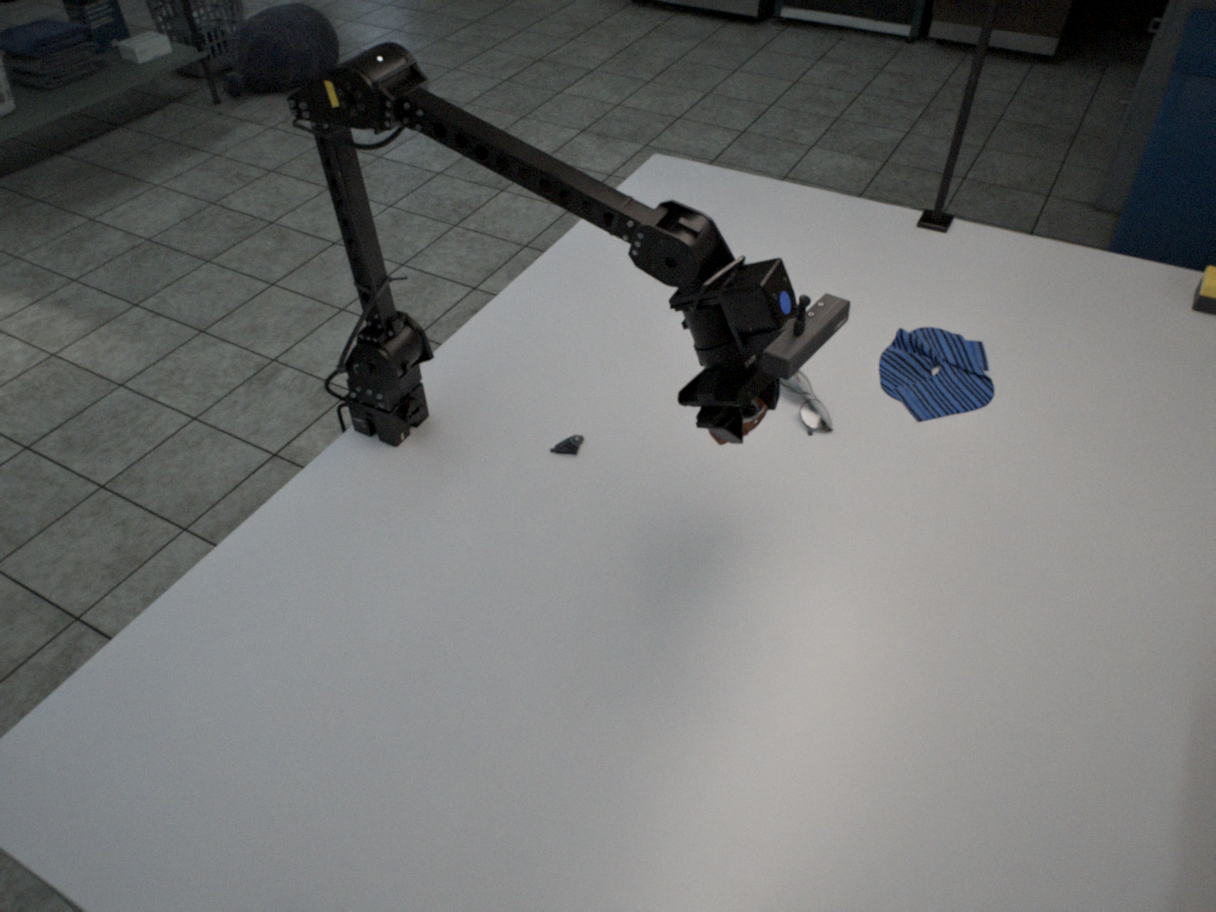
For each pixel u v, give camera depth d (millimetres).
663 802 958
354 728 1028
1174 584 1156
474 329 1591
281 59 4331
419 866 914
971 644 1095
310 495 1299
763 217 1860
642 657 1089
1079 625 1112
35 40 3780
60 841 941
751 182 1972
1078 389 1440
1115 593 1147
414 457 1353
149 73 4023
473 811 954
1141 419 1385
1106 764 981
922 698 1042
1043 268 1699
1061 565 1181
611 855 918
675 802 957
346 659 1095
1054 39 4424
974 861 908
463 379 1488
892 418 1398
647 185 1972
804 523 1242
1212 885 889
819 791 964
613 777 979
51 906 1677
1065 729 1011
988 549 1203
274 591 1173
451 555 1212
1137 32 4822
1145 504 1257
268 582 1184
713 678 1066
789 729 1017
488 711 1040
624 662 1085
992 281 1670
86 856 929
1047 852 914
